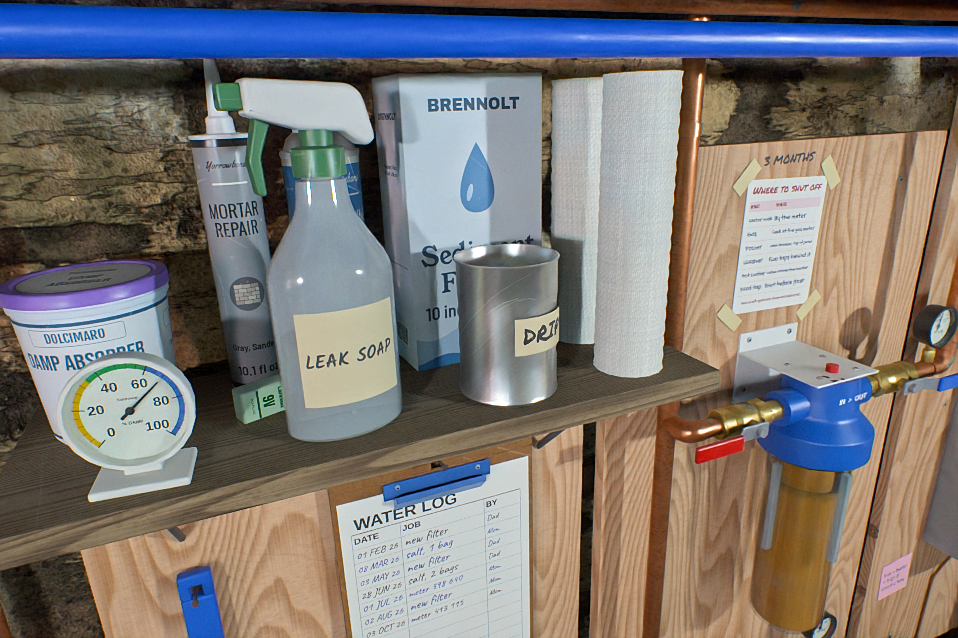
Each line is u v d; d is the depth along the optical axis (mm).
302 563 645
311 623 670
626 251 515
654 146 487
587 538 898
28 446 467
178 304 587
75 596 655
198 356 612
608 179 510
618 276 525
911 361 974
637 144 486
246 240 507
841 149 777
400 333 602
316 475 431
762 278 786
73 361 434
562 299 625
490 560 724
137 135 540
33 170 520
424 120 512
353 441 458
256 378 543
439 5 456
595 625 859
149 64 521
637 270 518
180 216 576
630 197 501
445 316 572
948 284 946
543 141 687
